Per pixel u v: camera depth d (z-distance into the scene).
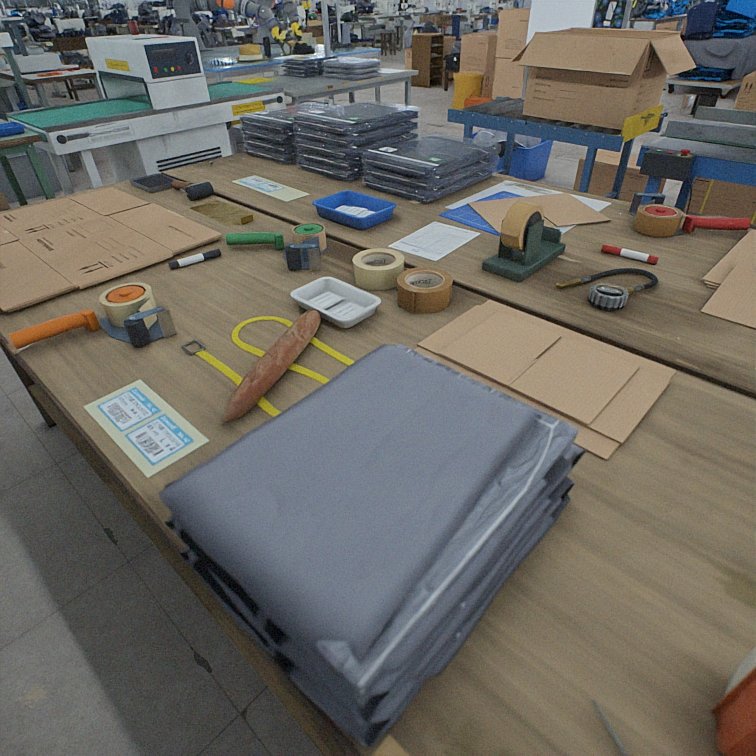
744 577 0.545
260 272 1.169
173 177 1.805
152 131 2.855
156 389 0.831
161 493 0.486
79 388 0.838
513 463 0.512
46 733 1.092
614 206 1.455
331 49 5.043
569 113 2.694
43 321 1.016
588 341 0.904
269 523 0.453
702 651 0.486
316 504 0.467
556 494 0.564
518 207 1.068
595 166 3.437
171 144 3.016
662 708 0.449
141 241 1.286
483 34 6.214
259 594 0.403
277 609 0.392
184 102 2.888
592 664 0.479
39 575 1.392
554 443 0.532
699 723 0.439
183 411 0.785
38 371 0.879
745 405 0.764
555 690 0.462
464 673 0.476
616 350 0.880
